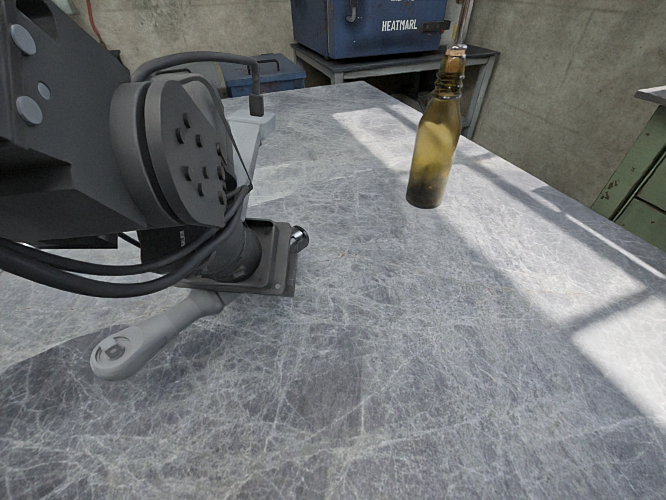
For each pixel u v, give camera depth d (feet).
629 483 0.767
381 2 3.477
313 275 1.327
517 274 1.312
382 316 1.165
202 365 1.029
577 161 3.861
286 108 2.955
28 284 1.310
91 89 0.289
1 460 0.824
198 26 4.568
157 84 0.340
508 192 1.793
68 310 1.205
